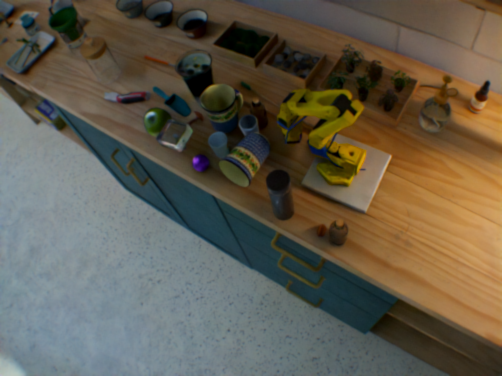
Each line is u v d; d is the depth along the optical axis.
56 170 2.277
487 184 0.866
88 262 1.956
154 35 1.299
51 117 2.099
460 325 0.736
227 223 1.242
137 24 1.346
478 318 0.734
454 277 0.783
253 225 1.080
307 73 1.082
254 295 1.751
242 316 1.714
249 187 0.966
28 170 2.318
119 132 1.118
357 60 1.082
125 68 1.244
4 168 2.365
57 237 2.056
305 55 1.115
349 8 1.081
